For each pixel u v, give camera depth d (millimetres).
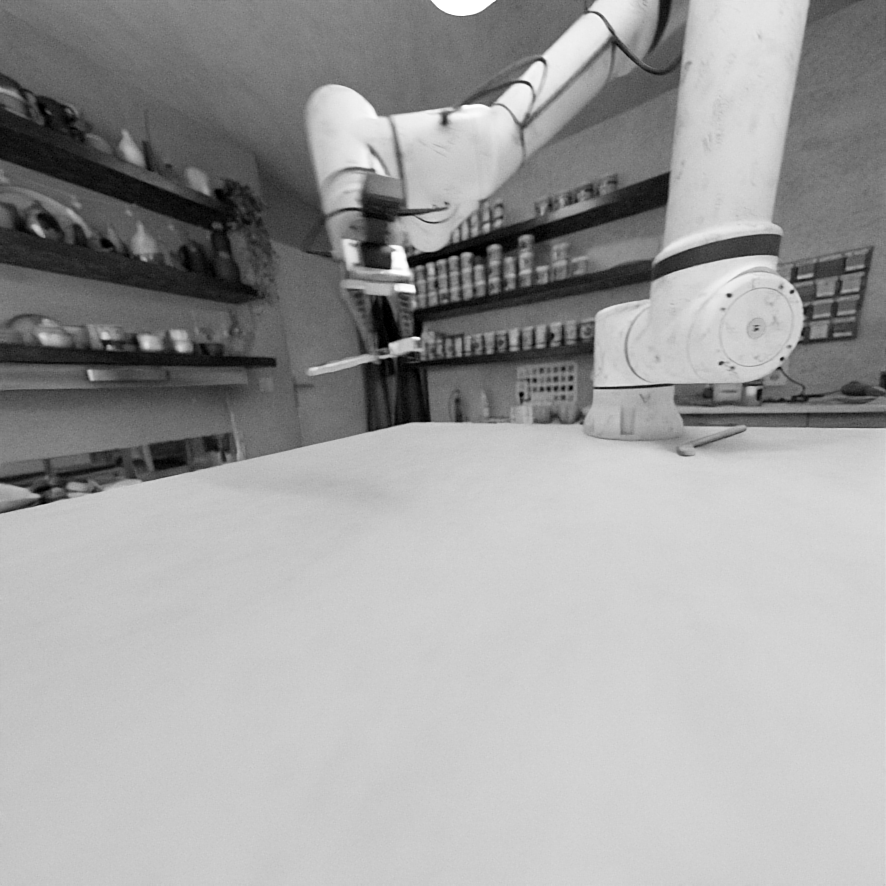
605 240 2084
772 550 283
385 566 285
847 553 276
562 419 1929
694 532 316
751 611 216
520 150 622
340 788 136
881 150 1563
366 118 465
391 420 3100
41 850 131
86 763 157
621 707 160
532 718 156
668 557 277
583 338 2005
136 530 406
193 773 147
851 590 234
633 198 1806
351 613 231
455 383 2777
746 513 351
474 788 133
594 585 245
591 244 2123
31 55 1423
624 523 339
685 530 320
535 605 227
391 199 375
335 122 449
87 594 284
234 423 2010
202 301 1865
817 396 1651
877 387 1441
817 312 1697
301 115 1825
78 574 317
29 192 1397
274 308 2196
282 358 2247
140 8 1361
